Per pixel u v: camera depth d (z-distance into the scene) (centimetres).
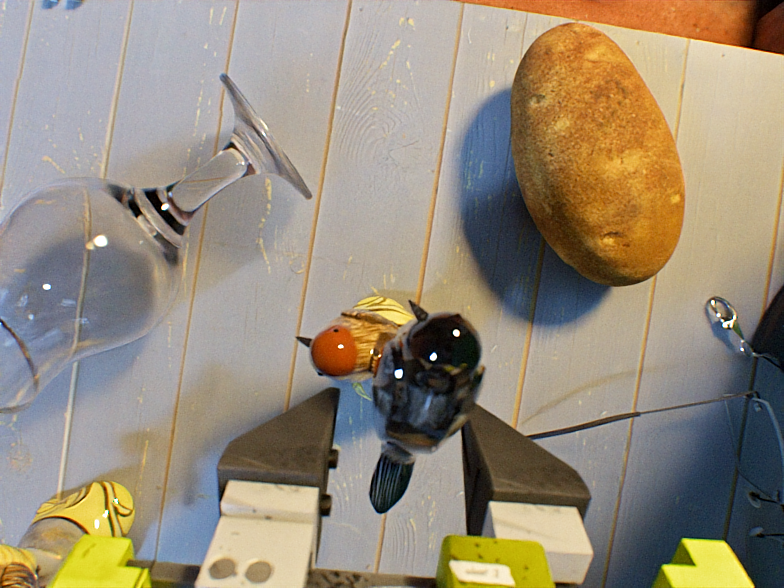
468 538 12.1
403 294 29.6
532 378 29.5
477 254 29.5
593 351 29.5
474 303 29.6
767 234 29.2
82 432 30.0
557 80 24.0
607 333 29.4
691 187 29.3
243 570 11.9
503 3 103.6
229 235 29.8
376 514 29.8
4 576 20.6
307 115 29.6
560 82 24.0
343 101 29.6
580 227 24.5
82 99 29.9
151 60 29.8
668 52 29.2
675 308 29.4
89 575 12.6
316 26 29.6
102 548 13.3
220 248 29.8
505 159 29.5
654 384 29.4
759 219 29.2
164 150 29.8
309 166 29.7
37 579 22.9
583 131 23.6
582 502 13.8
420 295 29.6
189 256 29.8
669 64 29.2
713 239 29.3
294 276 29.7
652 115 23.9
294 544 12.6
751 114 29.2
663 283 29.4
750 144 29.2
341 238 29.7
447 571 11.4
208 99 29.7
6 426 30.1
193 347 29.9
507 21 29.4
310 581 12.2
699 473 29.4
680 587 11.9
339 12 29.5
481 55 29.4
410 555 29.7
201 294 29.8
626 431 29.5
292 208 29.7
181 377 29.9
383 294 29.6
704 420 29.4
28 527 28.0
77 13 29.8
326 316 29.7
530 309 29.5
